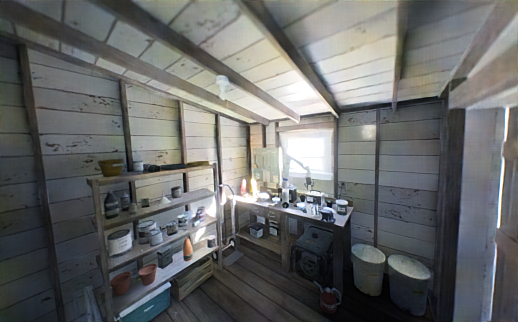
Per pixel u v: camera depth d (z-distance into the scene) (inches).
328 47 44.08
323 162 98.64
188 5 35.12
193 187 96.12
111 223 54.74
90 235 62.96
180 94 82.43
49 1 36.30
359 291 75.83
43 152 53.97
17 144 50.15
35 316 53.42
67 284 58.68
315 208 78.68
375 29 37.59
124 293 62.80
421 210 73.53
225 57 51.23
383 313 65.87
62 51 54.00
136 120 73.73
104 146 65.54
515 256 39.62
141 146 75.37
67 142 57.96
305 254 84.24
